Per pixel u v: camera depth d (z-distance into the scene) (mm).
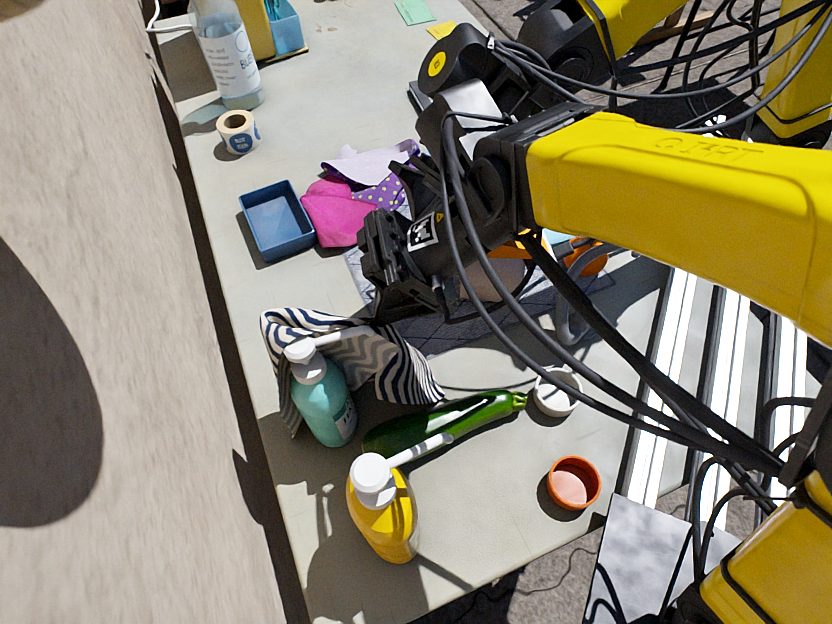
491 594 1163
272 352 476
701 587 354
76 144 483
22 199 340
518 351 289
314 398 502
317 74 1019
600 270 705
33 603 219
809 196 180
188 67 1051
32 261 322
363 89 986
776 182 195
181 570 366
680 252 239
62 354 315
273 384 656
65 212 400
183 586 360
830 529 234
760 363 644
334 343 521
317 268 754
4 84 381
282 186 822
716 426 234
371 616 512
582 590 1160
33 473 248
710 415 239
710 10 2444
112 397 361
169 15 2481
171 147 1036
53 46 529
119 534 303
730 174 210
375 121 932
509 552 539
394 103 959
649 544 504
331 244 753
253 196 811
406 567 535
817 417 185
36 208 354
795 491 231
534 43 479
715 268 226
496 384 644
